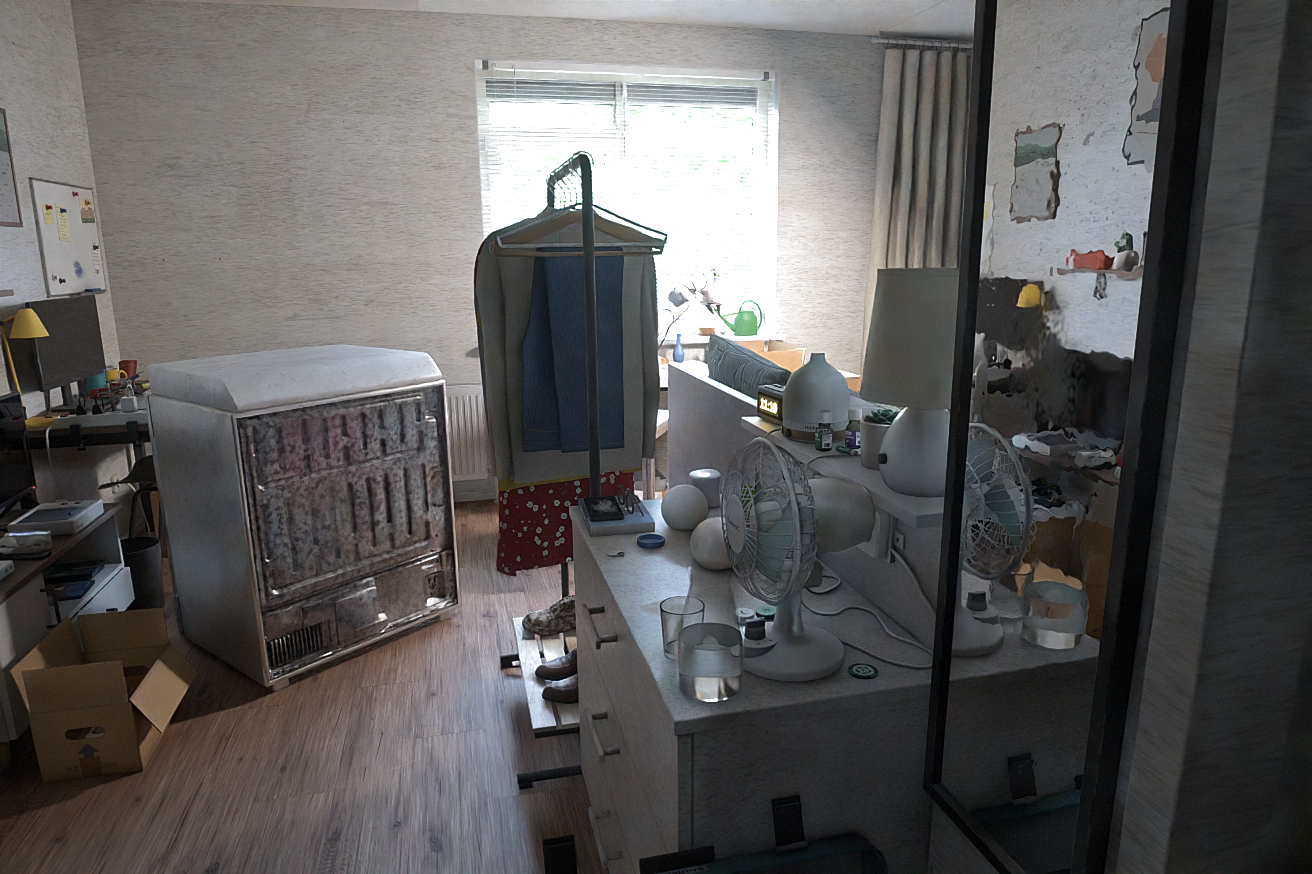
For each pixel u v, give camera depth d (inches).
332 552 103.40
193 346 158.29
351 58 154.28
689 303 145.53
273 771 84.57
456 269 166.92
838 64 176.56
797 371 57.06
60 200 133.53
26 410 119.76
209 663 107.28
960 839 41.35
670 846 44.10
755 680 44.19
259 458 94.44
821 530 43.37
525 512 92.80
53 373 119.23
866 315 187.90
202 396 95.67
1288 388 25.15
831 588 55.65
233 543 96.41
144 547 125.49
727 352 92.52
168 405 100.75
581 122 168.98
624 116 173.61
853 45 176.45
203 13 146.98
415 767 85.21
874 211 182.42
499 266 79.78
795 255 183.37
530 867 71.06
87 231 143.28
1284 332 24.65
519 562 93.76
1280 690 27.93
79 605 100.68
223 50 148.98
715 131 179.86
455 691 100.10
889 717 43.70
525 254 74.31
